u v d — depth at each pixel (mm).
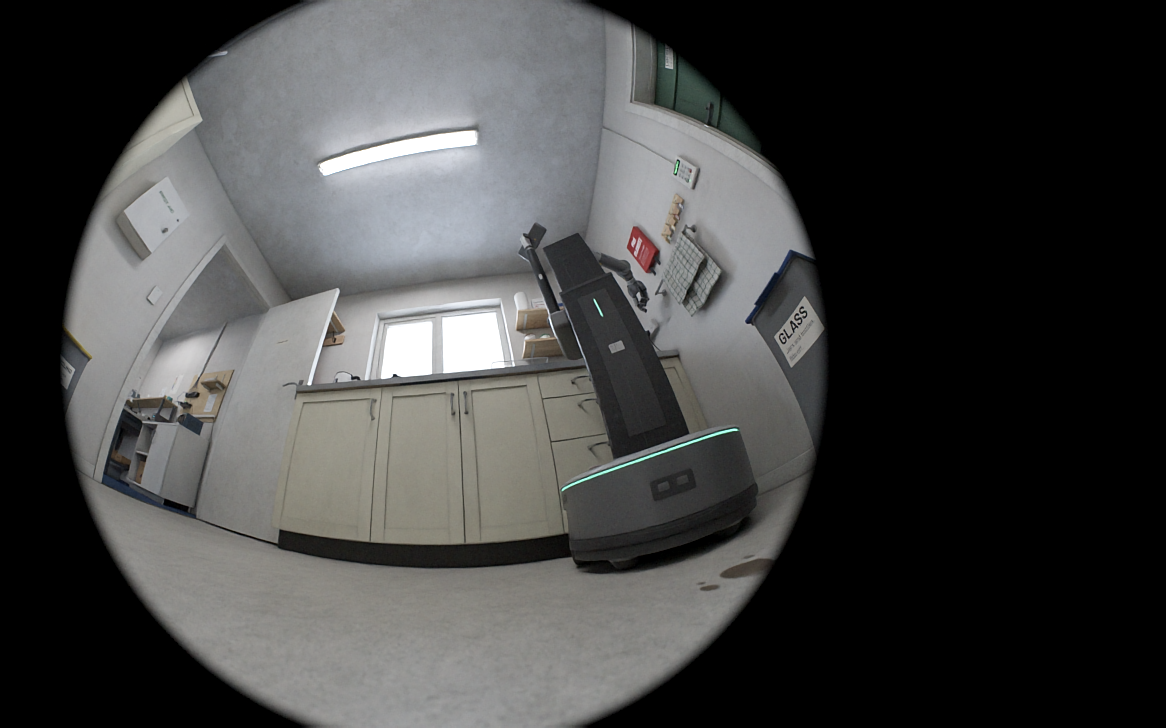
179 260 1343
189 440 1774
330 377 2250
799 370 313
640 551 408
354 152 1629
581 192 1918
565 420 1179
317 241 2283
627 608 229
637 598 251
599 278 911
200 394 2382
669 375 1208
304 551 1043
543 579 553
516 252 2467
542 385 1298
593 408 1186
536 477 1067
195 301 2680
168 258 1241
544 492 1020
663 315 1351
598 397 735
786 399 514
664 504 412
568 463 1068
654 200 1187
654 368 665
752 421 701
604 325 821
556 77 1178
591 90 1208
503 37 978
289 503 1121
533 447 1143
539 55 1059
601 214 1873
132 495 938
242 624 173
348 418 1352
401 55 1095
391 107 1407
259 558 641
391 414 1334
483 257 2521
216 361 2653
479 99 1374
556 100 1324
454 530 987
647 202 1258
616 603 261
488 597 442
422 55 1104
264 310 2464
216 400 2293
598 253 1309
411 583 615
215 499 1365
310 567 694
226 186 1664
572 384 1274
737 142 504
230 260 1925
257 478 1408
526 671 142
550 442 1149
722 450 400
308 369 1821
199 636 104
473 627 276
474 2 759
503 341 2333
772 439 573
